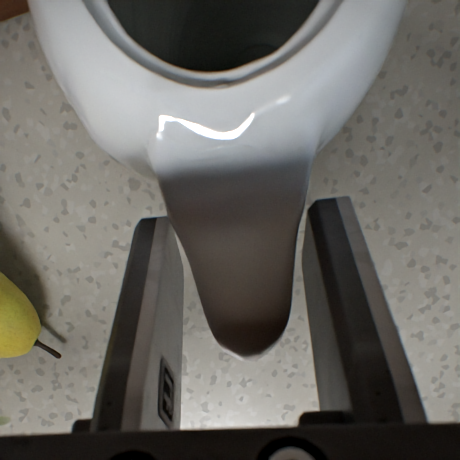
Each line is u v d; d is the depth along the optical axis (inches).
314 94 3.00
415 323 7.89
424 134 7.11
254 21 5.22
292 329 8.06
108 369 2.65
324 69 2.92
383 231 7.52
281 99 2.98
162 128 3.11
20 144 7.53
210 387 8.45
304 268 3.90
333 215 3.33
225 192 3.46
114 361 2.68
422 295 7.76
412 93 6.98
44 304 8.23
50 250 7.96
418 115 7.05
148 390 2.61
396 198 7.38
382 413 2.20
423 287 7.72
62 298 8.18
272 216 3.47
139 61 3.00
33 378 8.63
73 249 7.93
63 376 8.58
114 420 2.42
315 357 3.52
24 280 8.13
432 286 7.71
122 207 7.69
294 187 3.46
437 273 7.65
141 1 4.76
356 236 3.12
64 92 3.60
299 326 8.03
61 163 7.56
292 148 3.27
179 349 3.83
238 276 3.32
